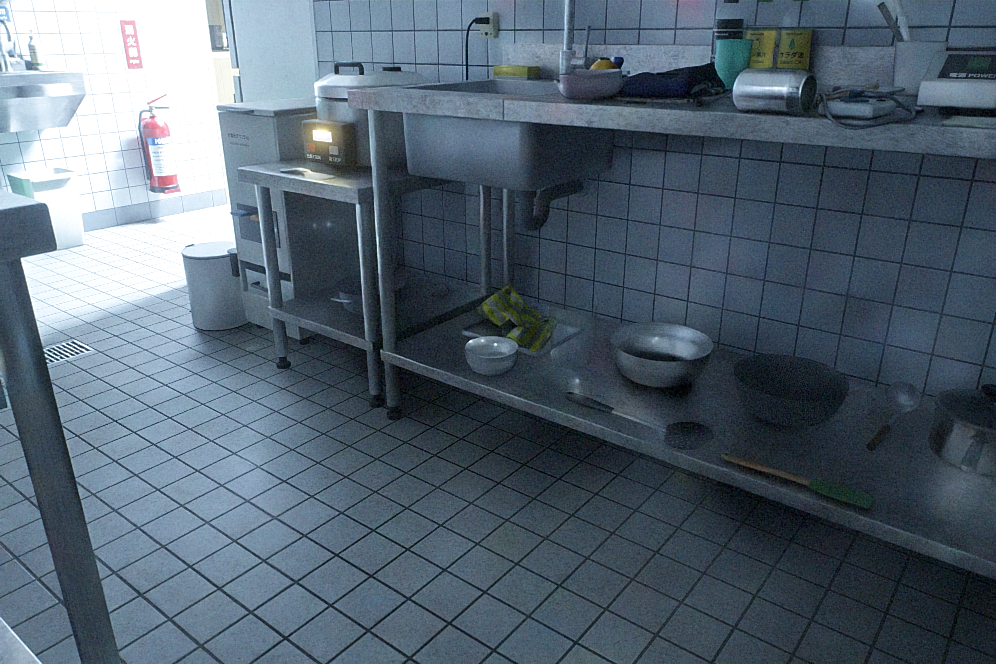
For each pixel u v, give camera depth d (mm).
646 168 1969
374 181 1775
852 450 1468
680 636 1284
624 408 1636
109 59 3829
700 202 1903
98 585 715
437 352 1928
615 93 1409
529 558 1477
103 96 3847
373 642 1276
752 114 1158
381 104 1644
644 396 1689
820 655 1244
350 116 1973
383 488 1706
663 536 1538
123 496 1683
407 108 1599
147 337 2562
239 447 1878
